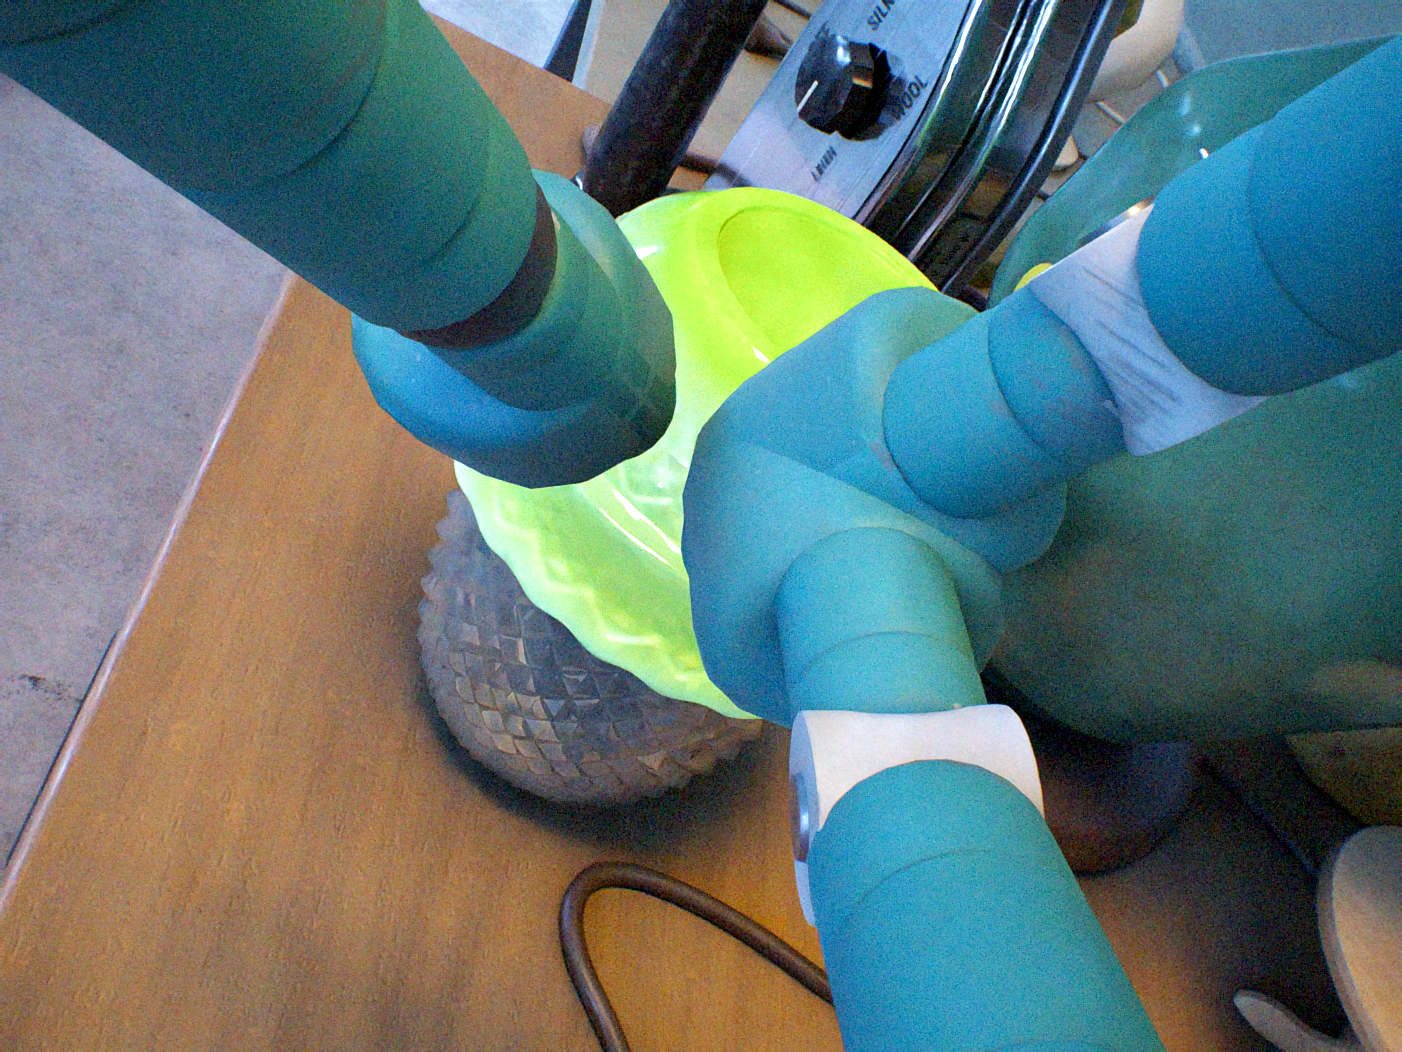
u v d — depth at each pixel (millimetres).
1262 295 68
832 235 277
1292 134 66
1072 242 328
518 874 316
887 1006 60
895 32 439
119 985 259
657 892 328
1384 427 275
